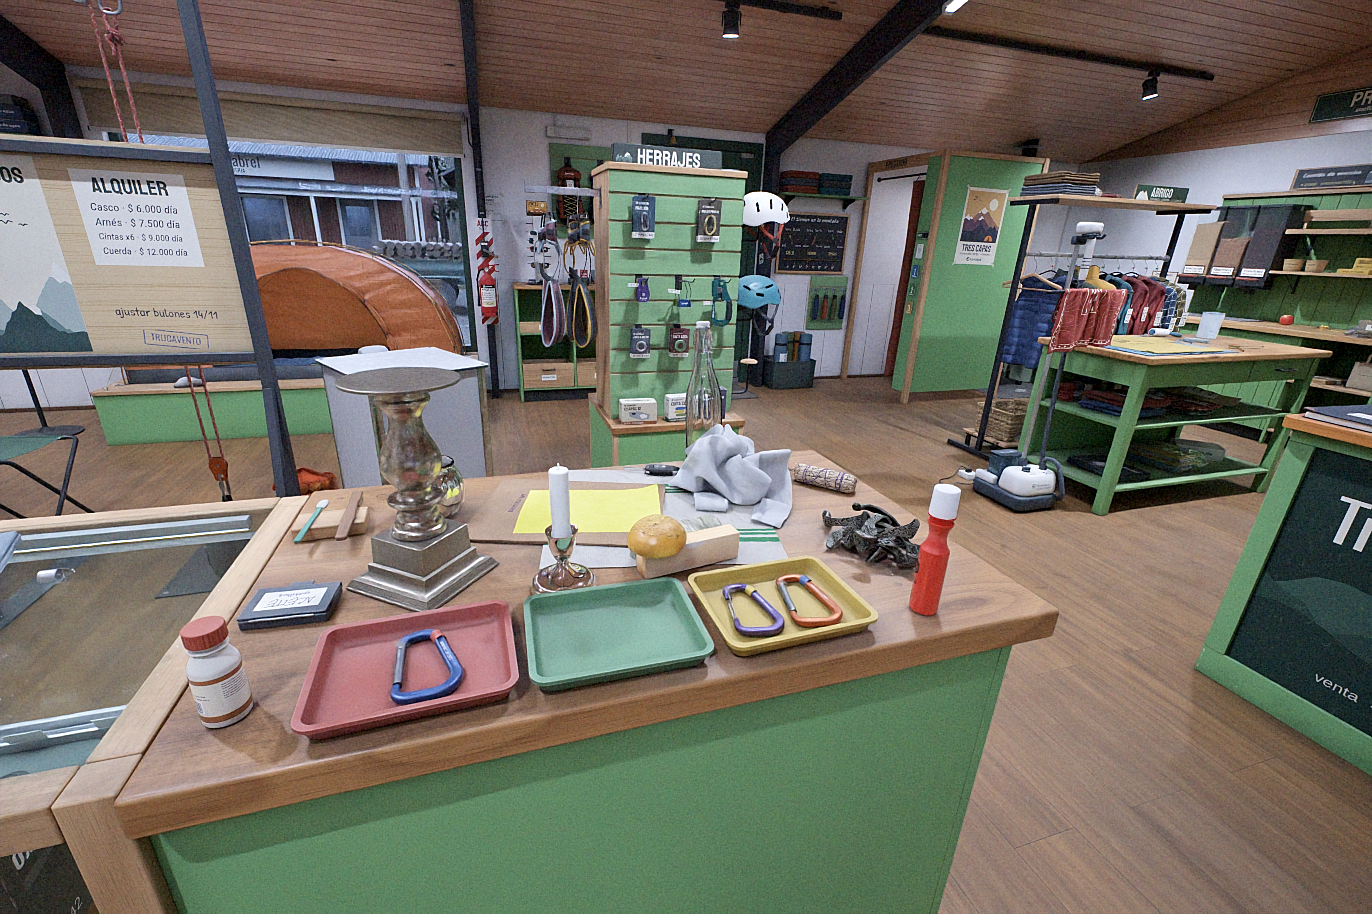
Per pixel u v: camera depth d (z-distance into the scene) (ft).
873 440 13.926
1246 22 12.544
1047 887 4.267
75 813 1.424
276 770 1.511
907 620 2.203
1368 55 13.698
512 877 1.994
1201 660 6.519
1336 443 5.342
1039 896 4.205
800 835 2.409
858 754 2.344
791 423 15.011
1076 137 18.093
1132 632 7.182
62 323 5.947
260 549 2.532
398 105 13.949
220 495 9.915
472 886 1.952
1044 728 5.686
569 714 1.733
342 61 12.364
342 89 13.438
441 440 6.767
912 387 17.215
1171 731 5.708
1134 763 5.333
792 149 17.145
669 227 7.669
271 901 1.729
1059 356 10.893
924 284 16.084
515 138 14.912
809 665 1.973
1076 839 4.623
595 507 2.956
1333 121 14.326
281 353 14.724
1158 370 9.561
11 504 9.353
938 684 2.348
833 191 17.189
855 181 18.069
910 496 10.867
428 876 1.879
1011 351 12.914
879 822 2.551
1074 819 4.785
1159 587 8.179
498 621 2.081
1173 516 10.431
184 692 1.771
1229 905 4.197
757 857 2.371
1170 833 4.701
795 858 2.452
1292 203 15.104
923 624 2.183
